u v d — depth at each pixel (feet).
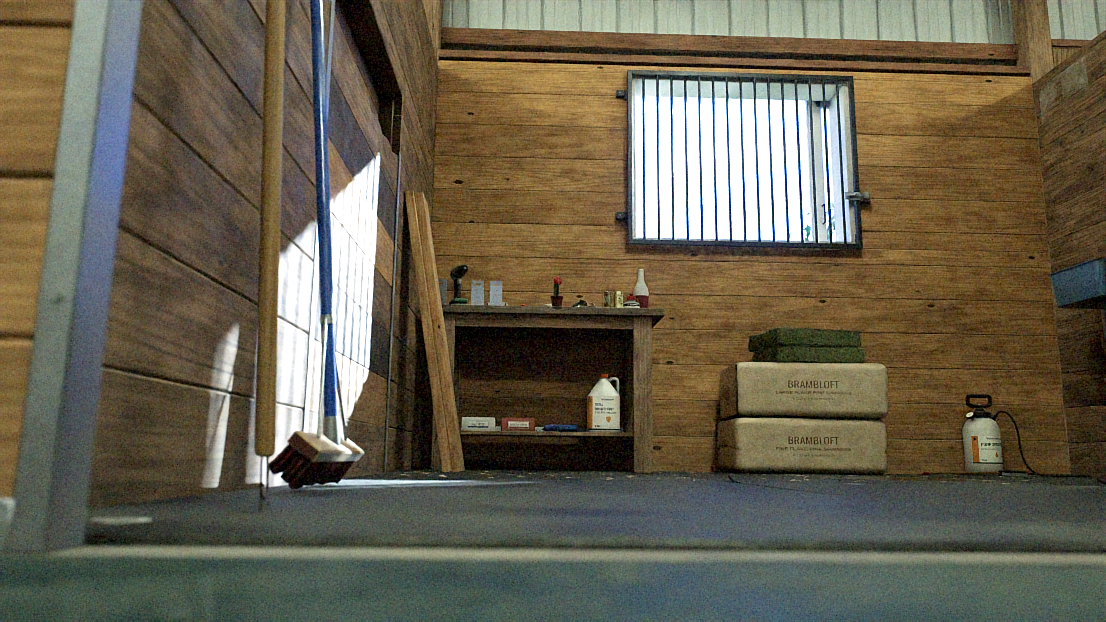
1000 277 14.910
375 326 9.586
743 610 1.391
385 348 10.286
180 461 4.211
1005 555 2.252
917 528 2.736
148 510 3.138
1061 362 14.624
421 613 1.330
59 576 1.675
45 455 2.065
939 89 15.520
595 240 14.759
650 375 12.810
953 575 1.850
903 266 14.880
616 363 14.393
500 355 14.331
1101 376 13.601
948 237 15.010
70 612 1.303
